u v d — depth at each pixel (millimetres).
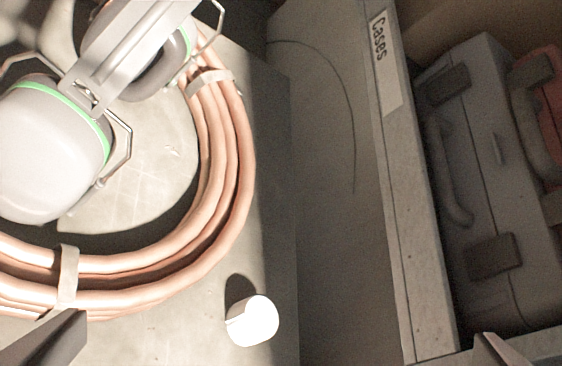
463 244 565
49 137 340
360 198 795
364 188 796
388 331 673
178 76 516
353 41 946
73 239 437
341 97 917
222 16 467
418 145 552
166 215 511
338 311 751
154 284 421
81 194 370
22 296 350
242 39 1141
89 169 358
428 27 695
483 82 615
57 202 363
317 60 1014
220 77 576
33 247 383
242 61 696
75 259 381
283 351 540
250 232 577
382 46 649
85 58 316
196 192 548
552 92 575
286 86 742
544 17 682
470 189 578
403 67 610
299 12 1132
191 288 496
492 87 604
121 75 322
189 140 572
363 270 741
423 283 486
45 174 349
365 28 689
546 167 511
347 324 730
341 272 772
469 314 530
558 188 528
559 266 486
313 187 890
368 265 737
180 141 563
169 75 487
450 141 621
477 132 595
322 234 833
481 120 598
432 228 500
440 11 674
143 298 409
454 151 612
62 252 377
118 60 318
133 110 536
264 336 491
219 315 505
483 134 589
